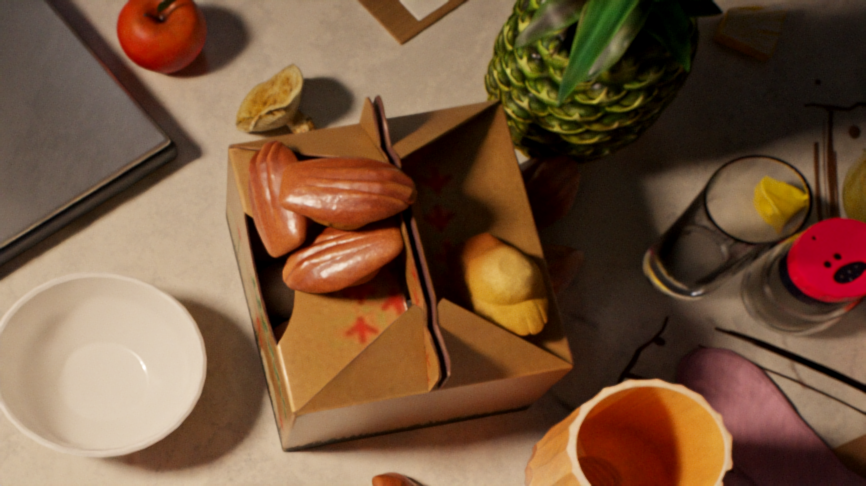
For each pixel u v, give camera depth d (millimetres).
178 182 1047
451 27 1073
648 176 1054
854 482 1004
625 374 1025
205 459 1010
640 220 1048
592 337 1031
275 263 995
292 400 884
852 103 1067
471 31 1073
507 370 885
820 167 1058
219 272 1035
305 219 865
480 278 867
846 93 1068
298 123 1038
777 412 1018
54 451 1009
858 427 1023
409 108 1061
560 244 1044
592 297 1037
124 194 1045
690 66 946
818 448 1011
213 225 1042
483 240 891
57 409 1003
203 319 1029
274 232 874
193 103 1059
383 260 854
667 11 849
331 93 1062
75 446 974
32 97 1019
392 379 876
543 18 867
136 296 987
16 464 1007
